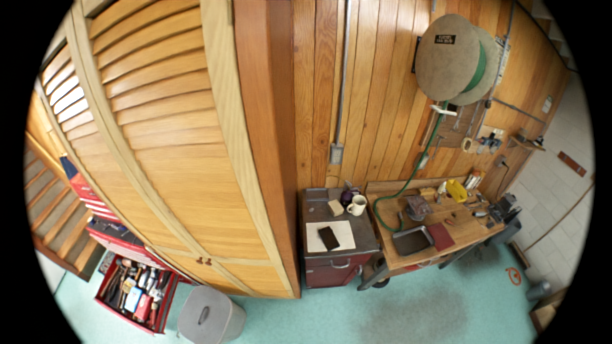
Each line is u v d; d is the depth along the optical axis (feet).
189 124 0.747
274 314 3.532
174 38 0.489
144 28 0.417
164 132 0.775
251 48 0.562
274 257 1.747
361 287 3.785
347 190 2.997
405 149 2.965
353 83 2.201
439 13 1.439
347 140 2.800
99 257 3.282
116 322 1.950
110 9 0.282
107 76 0.477
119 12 0.307
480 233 2.396
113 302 1.736
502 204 3.640
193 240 1.518
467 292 3.320
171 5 0.384
